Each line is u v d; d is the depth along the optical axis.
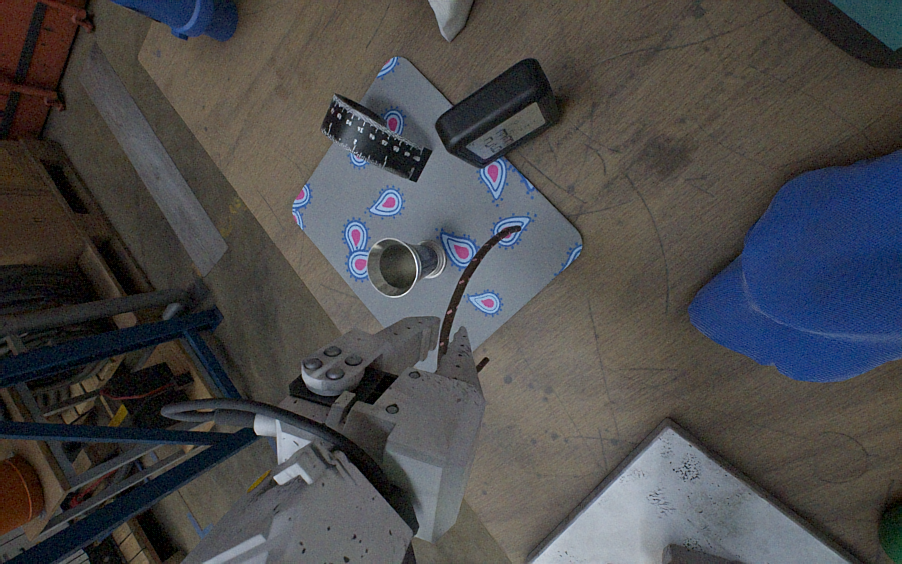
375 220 0.355
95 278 1.838
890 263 0.190
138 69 1.735
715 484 0.265
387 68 0.330
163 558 2.222
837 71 0.224
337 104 0.298
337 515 0.088
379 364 0.163
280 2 0.366
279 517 0.086
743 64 0.240
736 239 0.253
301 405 0.133
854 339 0.202
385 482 0.114
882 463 0.240
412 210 0.339
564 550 0.314
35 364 1.204
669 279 0.272
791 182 0.212
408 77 0.323
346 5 0.340
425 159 0.324
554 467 0.324
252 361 1.707
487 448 0.346
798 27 0.228
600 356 0.297
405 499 0.111
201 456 1.351
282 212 0.401
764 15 0.233
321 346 1.539
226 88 0.407
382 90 0.334
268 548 0.082
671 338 0.276
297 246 0.399
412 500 0.121
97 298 1.864
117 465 1.284
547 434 0.322
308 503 0.085
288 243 0.403
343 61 0.349
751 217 0.249
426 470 0.115
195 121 0.432
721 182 0.252
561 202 0.293
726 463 0.268
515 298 0.314
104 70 1.825
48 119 2.066
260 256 1.601
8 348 1.562
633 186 0.272
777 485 0.263
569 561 0.314
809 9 0.214
